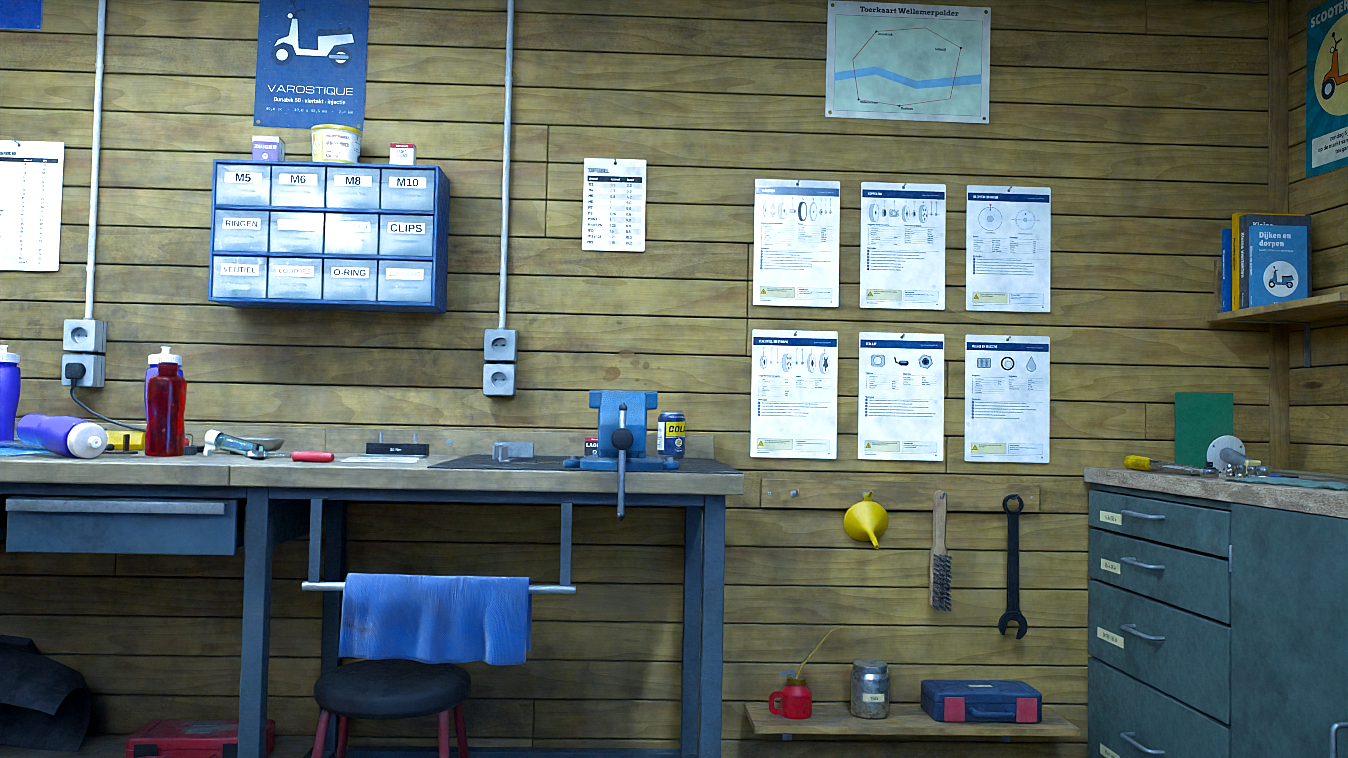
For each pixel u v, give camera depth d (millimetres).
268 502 1997
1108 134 2730
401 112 2658
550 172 2667
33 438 2101
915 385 2675
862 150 2702
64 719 2459
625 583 2644
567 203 2666
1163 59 2744
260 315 2624
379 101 2657
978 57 2721
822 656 2646
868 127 2705
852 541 2660
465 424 2633
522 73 2674
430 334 2639
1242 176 2740
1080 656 2672
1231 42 2753
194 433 2583
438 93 2664
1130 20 2745
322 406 2620
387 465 2040
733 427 2660
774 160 2691
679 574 2640
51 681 2331
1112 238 2719
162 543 1988
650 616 2633
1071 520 2685
